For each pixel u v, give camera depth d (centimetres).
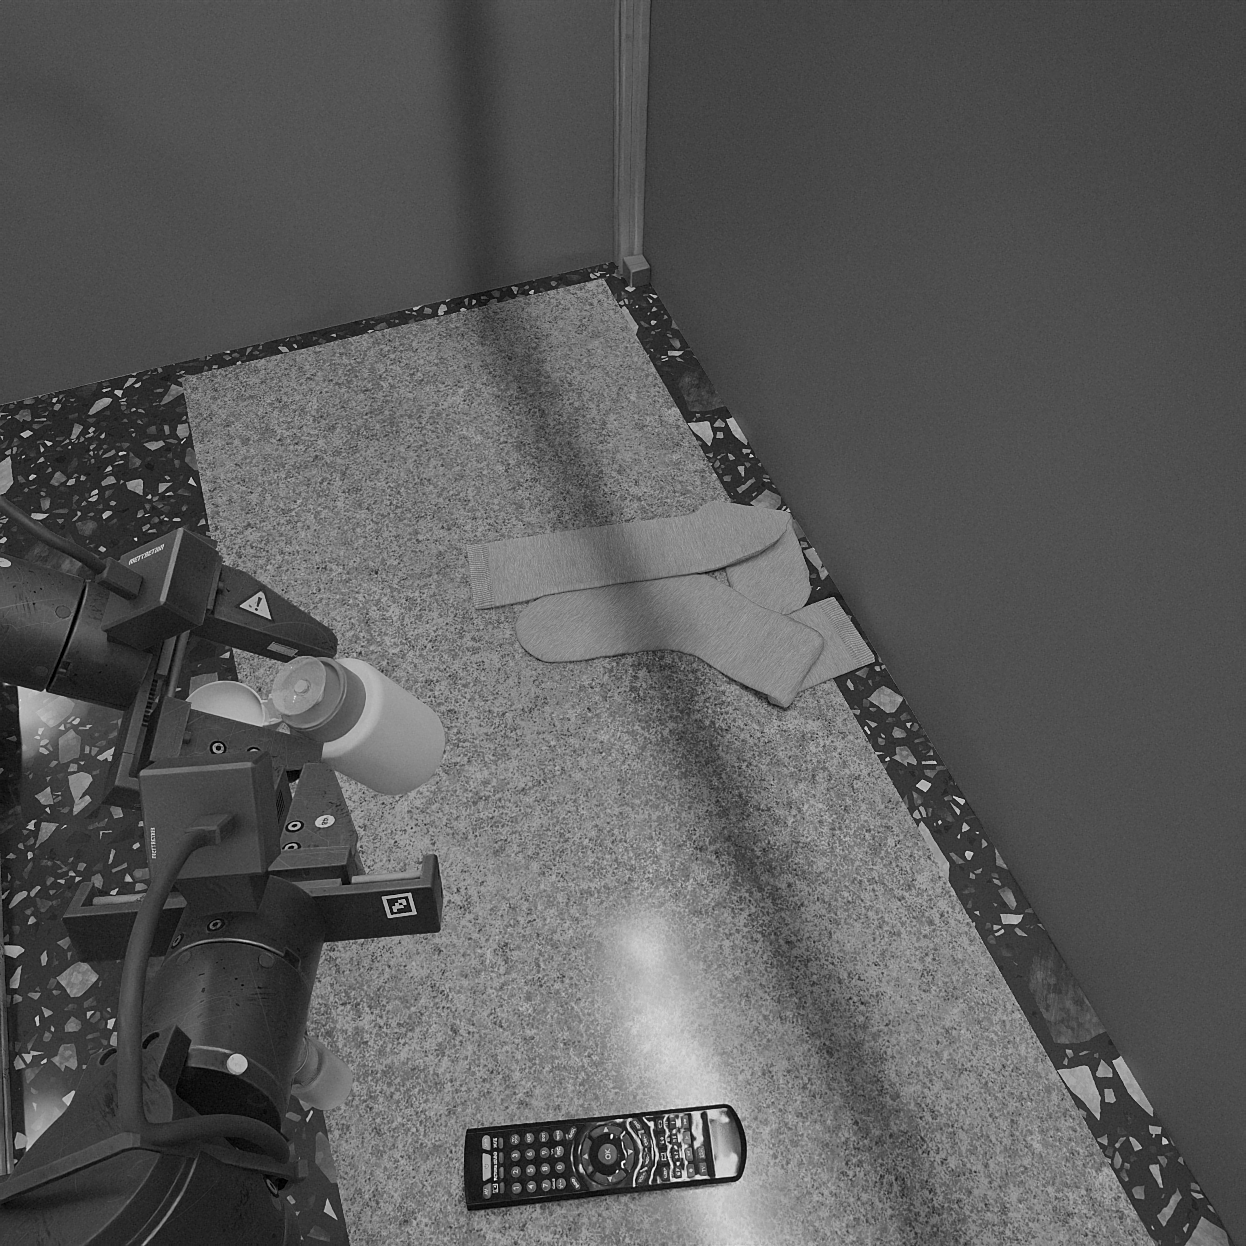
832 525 98.6
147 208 103.6
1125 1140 73.9
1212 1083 67.4
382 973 80.1
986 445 70.8
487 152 112.4
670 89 104.4
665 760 90.8
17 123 92.8
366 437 112.8
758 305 99.8
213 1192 28.4
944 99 64.0
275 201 108.0
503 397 116.5
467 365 119.5
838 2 71.7
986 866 85.6
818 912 83.2
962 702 84.6
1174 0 46.4
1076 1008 79.2
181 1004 33.7
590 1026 78.0
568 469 110.4
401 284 122.1
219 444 112.0
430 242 118.9
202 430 113.1
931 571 83.2
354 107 103.1
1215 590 54.8
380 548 104.0
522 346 121.4
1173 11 46.6
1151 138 50.0
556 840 86.5
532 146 113.8
